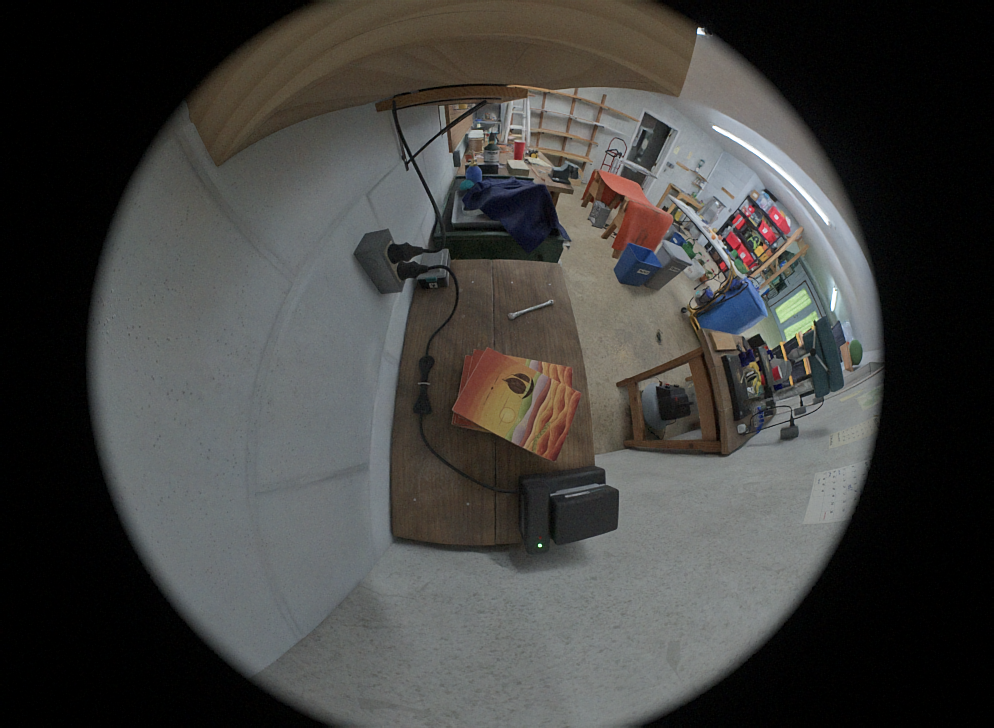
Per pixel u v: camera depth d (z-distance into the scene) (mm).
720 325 1148
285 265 112
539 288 459
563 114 1411
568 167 767
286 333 125
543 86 88
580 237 1975
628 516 315
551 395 305
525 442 278
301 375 145
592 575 165
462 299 444
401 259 251
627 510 345
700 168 1310
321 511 134
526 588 166
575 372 382
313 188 111
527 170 794
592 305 1592
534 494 230
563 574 185
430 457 323
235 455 60
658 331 1517
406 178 318
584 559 212
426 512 285
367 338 272
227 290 58
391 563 205
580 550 241
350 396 227
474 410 296
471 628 93
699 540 123
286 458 111
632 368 1378
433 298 446
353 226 199
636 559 165
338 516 158
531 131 1945
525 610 121
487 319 425
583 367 386
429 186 483
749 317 790
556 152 2137
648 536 212
